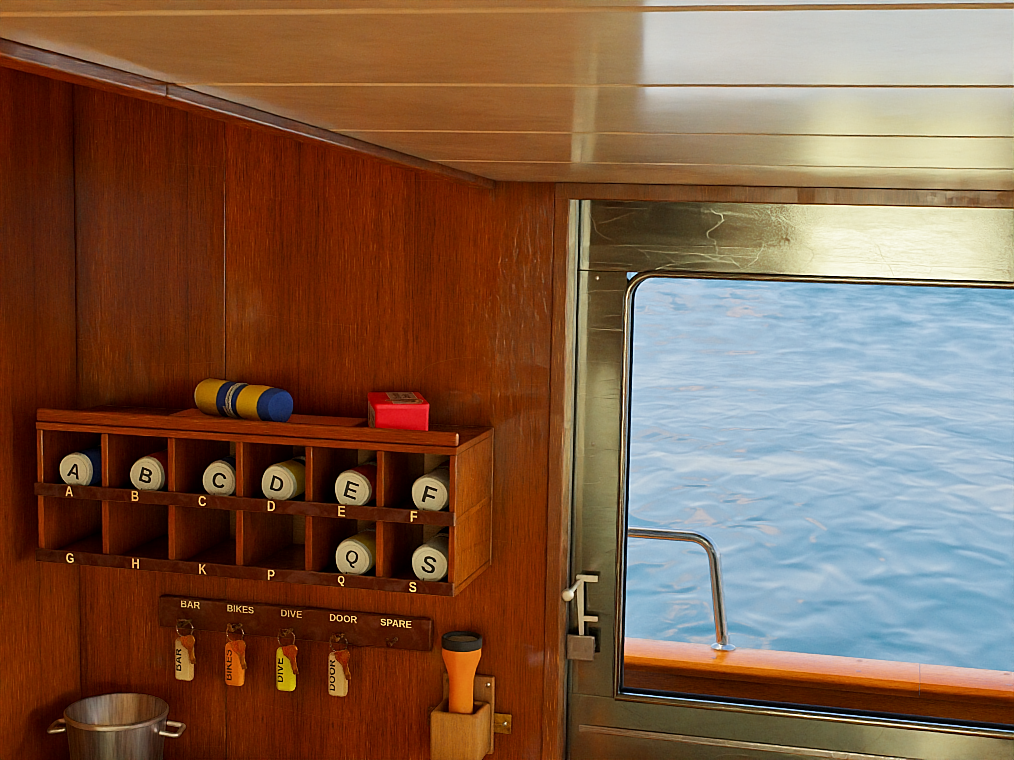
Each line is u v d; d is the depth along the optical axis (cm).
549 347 230.6
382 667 242.9
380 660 242.8
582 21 89.1
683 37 93.8
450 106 136.7
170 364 246.0
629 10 85.1
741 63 104.5
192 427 224.1
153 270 245.0
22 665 238.6
